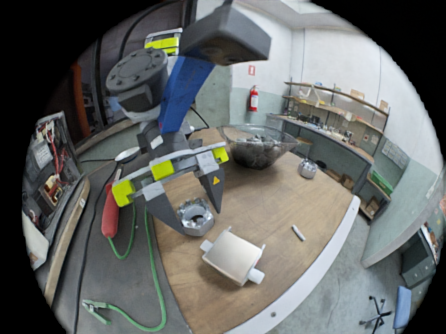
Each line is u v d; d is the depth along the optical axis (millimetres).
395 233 450
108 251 121
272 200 219
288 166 315
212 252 121
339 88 899
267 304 104
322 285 758
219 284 121
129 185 97
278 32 649
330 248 144
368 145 1037
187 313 93
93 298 59
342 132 1354
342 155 1549
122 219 168
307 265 134
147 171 115
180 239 159
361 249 934
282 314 91
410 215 292
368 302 462
